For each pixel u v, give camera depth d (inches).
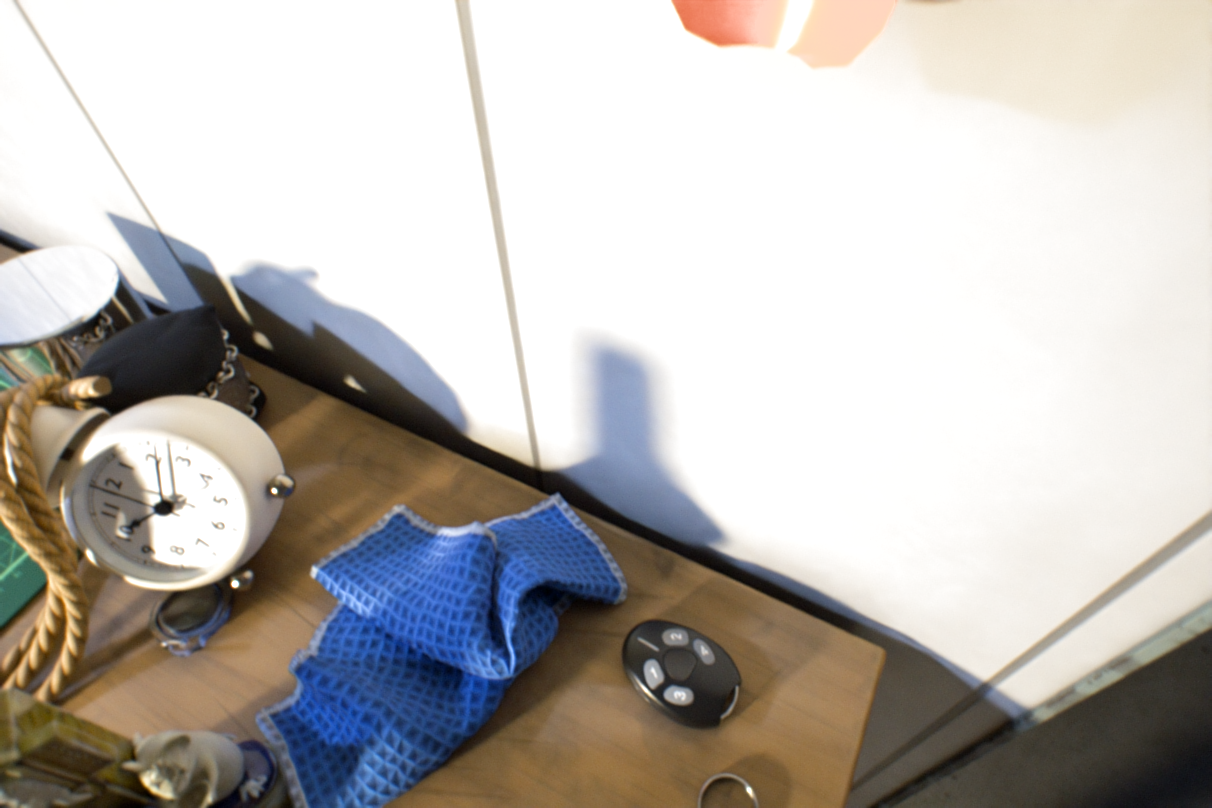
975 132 6.48
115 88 12.80
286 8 9.42
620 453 13.55
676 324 10.22
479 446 16.32
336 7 9.00
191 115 12.26
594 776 11.77
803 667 12.85
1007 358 8.02
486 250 11.07
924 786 17.84
